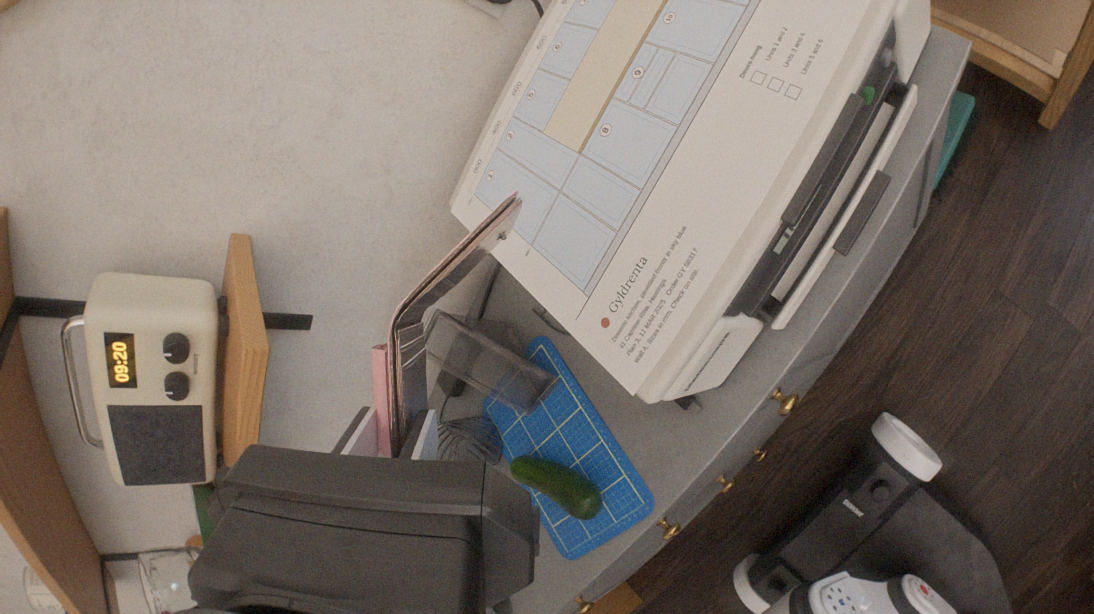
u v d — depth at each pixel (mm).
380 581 92
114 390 276
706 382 365
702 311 287
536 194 396
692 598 1189
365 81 411
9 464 183
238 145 360
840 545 785
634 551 692
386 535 108
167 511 515
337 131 425
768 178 260
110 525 435
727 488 751
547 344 576
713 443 423
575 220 364
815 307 367
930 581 639
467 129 528
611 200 341
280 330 516
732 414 413
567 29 385
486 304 667
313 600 76
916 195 558
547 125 393
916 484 710
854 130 293
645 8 327
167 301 307
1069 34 441
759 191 264
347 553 99
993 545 649
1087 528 467
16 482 190
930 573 645
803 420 1050
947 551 631
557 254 374
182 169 330
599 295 343
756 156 265
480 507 122
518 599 589
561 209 375
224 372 385
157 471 340
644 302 317
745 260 271
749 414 401
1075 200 578
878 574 726
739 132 273
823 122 236
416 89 454
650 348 311
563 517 540
